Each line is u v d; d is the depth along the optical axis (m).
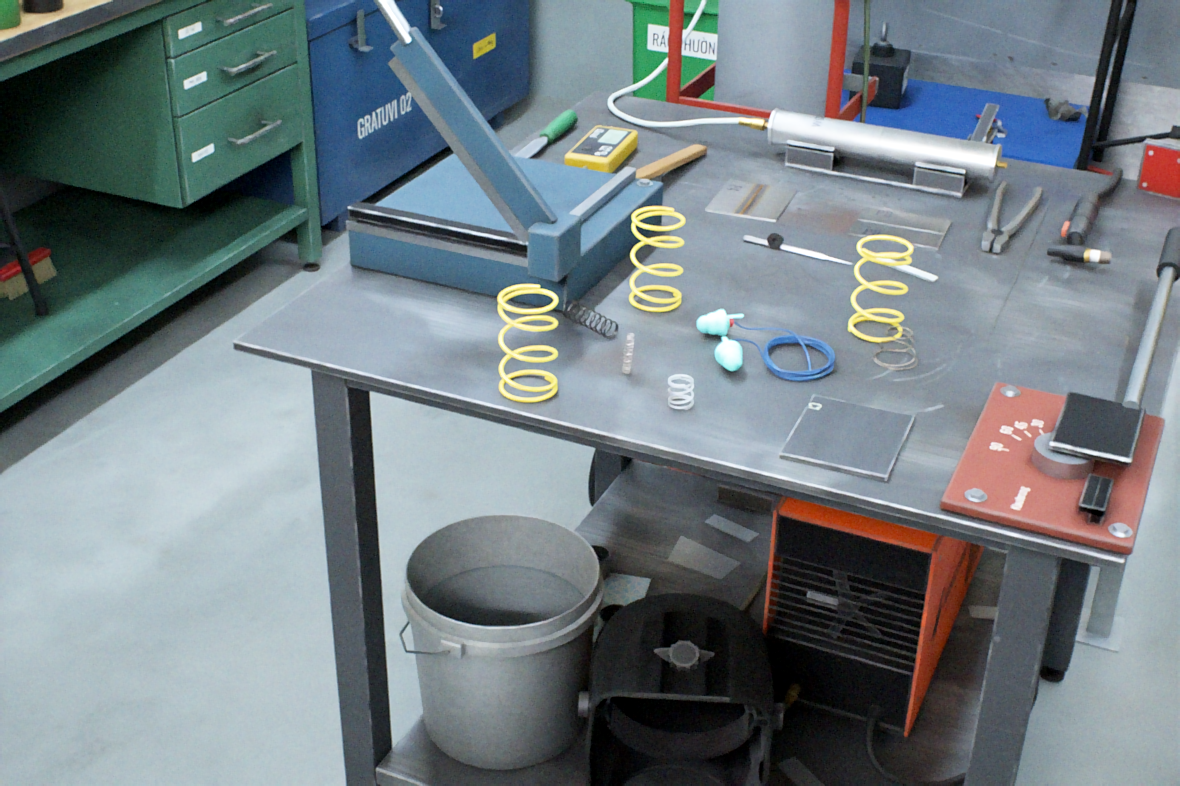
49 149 3.461
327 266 3.927
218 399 3.321
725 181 2.185
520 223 1.769
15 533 2.865
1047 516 1.427
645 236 1.995
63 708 2.442
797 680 2.141
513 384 1.616
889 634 2.088
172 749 2.365
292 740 2.390
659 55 4.286
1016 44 4.351
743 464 1.521
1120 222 2.082
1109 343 1.765
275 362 3.472
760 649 1.859
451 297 1.840
